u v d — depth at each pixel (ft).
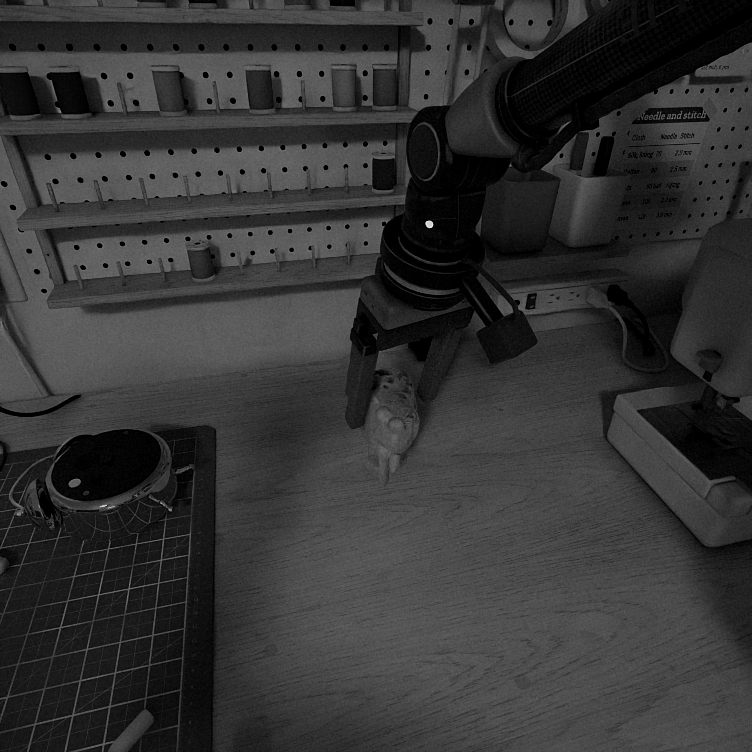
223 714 1.294
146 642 1.433
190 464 1.860
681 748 1.244
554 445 2.132
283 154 2.083
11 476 1.945
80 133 1.869
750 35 0.523
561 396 2.412
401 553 1.691
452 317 1.279
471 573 1.633
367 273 2.254
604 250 2.363
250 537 1.737
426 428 2.212
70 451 1.763
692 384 2.076
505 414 2.297
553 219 2.437
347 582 1.602
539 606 1.543
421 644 1.445
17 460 2.015
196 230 2.152
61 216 1.837
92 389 2.485
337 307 2.594
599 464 2.043
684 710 1.313
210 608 1.518
